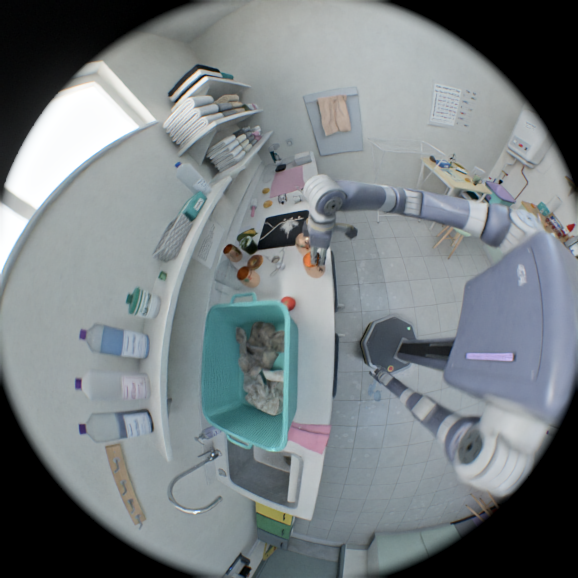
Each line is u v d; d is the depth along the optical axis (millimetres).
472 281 177
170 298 319
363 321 1271
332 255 940
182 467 244
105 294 231
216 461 402
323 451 333
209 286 726
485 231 120
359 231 1624
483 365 82
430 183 1120
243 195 1036
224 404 449
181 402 423
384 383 516
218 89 300
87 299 168
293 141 1096
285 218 783
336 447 849
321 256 402
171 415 350
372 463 630
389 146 914
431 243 1207
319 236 308
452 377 142
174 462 231
